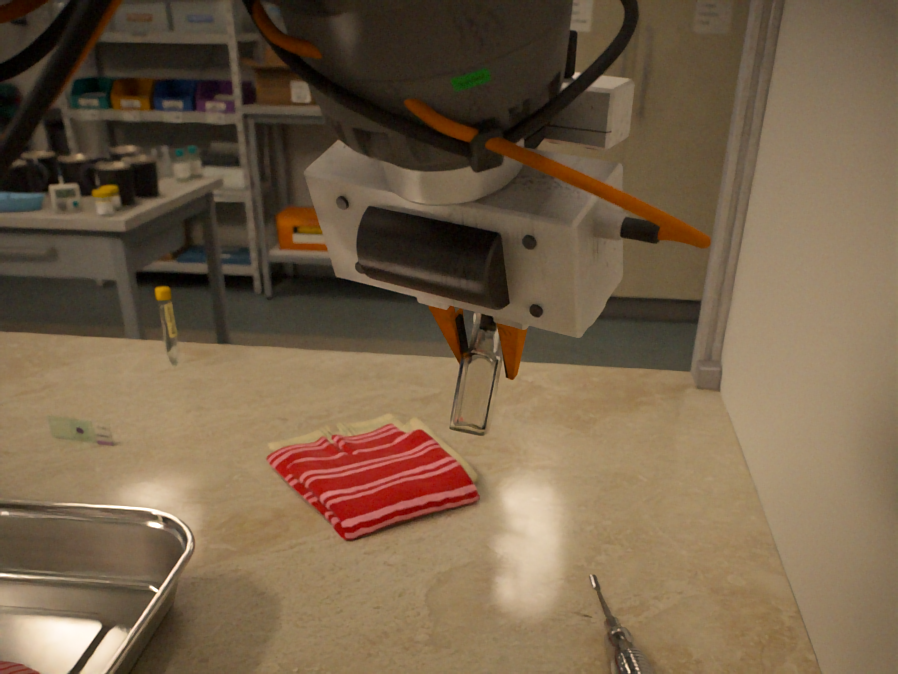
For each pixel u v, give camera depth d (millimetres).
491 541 753
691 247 4003
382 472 815
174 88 4313
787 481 733
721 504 818
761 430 840
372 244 369
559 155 354
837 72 683
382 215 367
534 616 659
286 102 4049
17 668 588
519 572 711
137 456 887
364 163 374
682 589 694
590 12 3566
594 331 4073
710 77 3643
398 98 289
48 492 817
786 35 867
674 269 4062
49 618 642
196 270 4492
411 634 637
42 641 619
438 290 368
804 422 697
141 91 4368
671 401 1041
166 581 584
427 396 1042
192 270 4494
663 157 3820
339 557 727
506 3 270
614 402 1035
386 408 1007
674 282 4093
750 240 962
